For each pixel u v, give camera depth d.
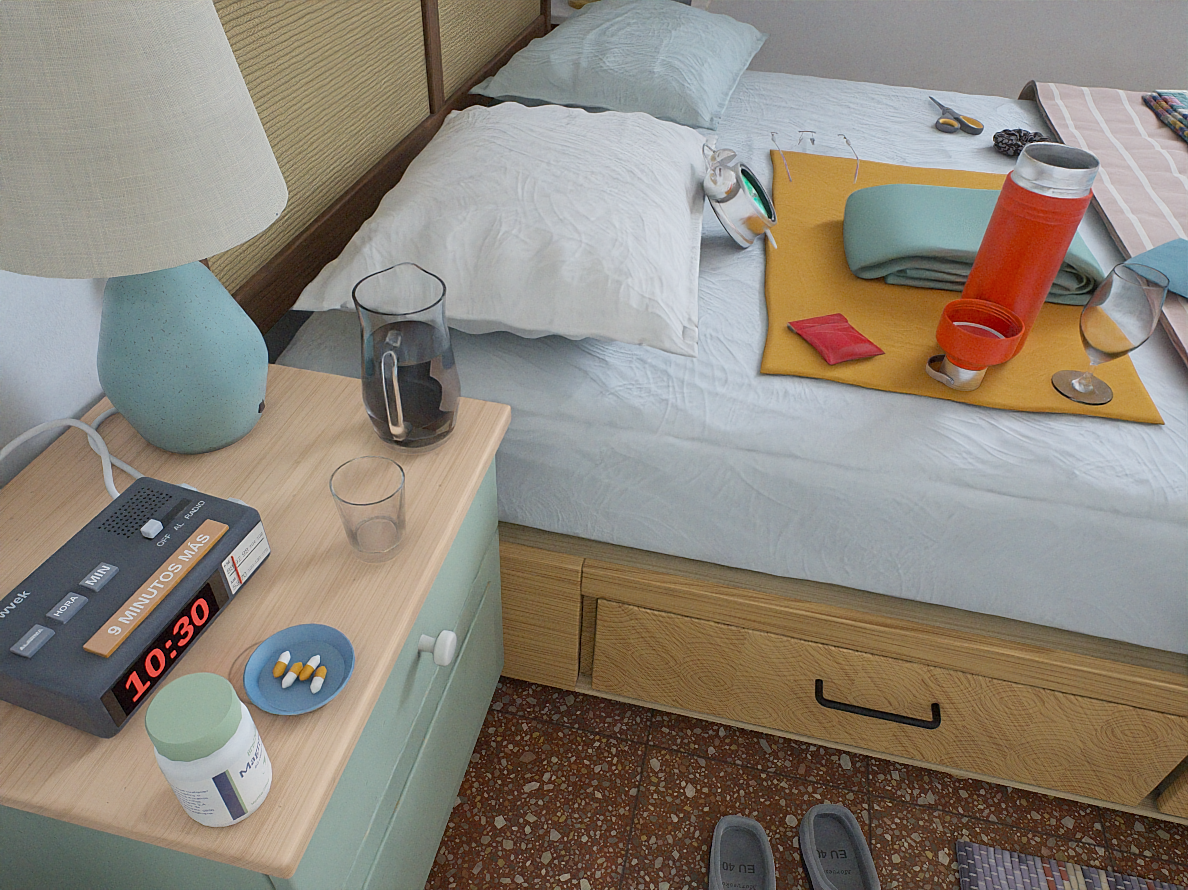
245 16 0.876
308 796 0.515
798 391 0.938
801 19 2.427
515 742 1.156
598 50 1.449
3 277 0.697
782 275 1.128
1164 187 1.390
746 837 1.055
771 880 0.976
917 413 0.915
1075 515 0.835
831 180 1.386
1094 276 1.069
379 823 0.691
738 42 1.637
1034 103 1.772
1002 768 1.062
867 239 1.139
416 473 0.742
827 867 1.032
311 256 1.075
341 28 1.071
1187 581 0.844
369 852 0.678
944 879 1.041
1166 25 2.248
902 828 1.088
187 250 0.576
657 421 0.902
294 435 0.774
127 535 0.594
